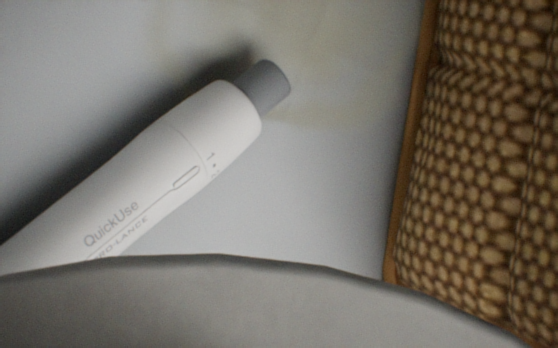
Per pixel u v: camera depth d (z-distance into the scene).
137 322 0.052
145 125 0.310
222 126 0.302
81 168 0.301
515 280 0.322
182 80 0.312
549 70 0.316
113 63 0.301
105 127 0.303
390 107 0.357
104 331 0.052
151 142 0.297
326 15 0.335
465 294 0.337
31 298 0.052
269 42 0.326
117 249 0.292
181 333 0.052
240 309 0.052
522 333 0.326
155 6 0.304
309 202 0.346
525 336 0.326
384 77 0.352
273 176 0.337
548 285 0.314
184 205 0.321
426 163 0.346
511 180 0.325
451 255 0.339
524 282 0.320
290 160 0.339
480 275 0.332
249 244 0.337
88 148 0.301
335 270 0.053
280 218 0.341
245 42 0.321
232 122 0.303
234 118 0.303
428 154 0.346
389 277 0.365
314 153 0.344
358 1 0.342
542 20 0.319
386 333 0.053
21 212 0.294
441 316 0.053
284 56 0.330
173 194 0.297
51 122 0.294
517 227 0.324
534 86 0.321
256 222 0.336
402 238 0.355
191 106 0.303
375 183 0.359
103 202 0.289
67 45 0.293
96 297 0.051
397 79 0.356
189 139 0.298
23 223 0.295
